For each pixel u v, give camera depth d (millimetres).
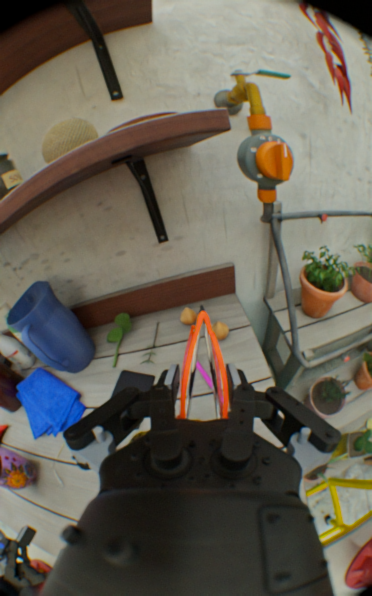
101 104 167
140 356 415
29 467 221
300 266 462
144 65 119
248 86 111
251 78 139
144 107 187
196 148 254
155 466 56
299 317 427
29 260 358
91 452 66
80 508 188
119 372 396
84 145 97
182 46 90
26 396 342
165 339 433
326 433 57
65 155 98
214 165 279
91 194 290
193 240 391
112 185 286
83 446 67
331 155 235
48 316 311
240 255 428
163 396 106
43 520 150
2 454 182
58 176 110
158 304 481
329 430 57
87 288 447
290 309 326
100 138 96
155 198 311
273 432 91
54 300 331
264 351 698
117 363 415
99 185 281
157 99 178
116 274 431
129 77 135
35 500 184
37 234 319
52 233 328
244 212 351
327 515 369
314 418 70
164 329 454
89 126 137
